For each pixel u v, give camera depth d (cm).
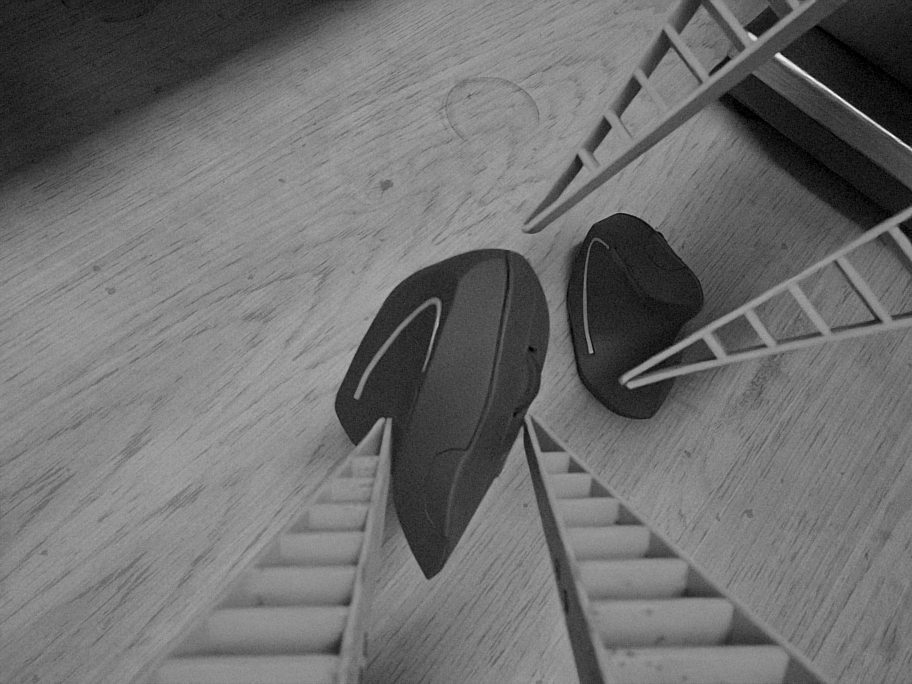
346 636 11.0
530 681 28.3
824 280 40.5
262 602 12.9
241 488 29.8
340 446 31.3
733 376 36.5
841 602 32.0
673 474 33.4
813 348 38.2
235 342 32.7
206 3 42.0
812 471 34.8
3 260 32.5
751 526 32.9
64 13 39.8
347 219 36.8
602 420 34.1
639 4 48.9
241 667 10.5
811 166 44.6
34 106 36.6
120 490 28.9
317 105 39.9
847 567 32.8
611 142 42.5
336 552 13.9
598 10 47.9
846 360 38.2
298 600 12.9
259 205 36.2
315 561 14.0
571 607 12.5
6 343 30.8
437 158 39.7
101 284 32.8
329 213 36.8
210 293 33.6
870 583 32.7
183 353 32.0
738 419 35.4
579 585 12.1
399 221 37.3
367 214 37.1
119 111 37.4
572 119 42.8
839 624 31.5
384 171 38.6
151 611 27.1
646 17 48.4
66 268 32.9
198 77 39.3
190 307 33.1
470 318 17.1
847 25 39.8
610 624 11.7
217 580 28.0
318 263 35.3
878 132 38.2
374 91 41.1
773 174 43.7
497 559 30.3
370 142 39.4
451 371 17.0
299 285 34.6
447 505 17.4
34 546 27.5
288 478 30.3
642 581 12.8
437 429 17.2
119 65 38.8
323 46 42.0
